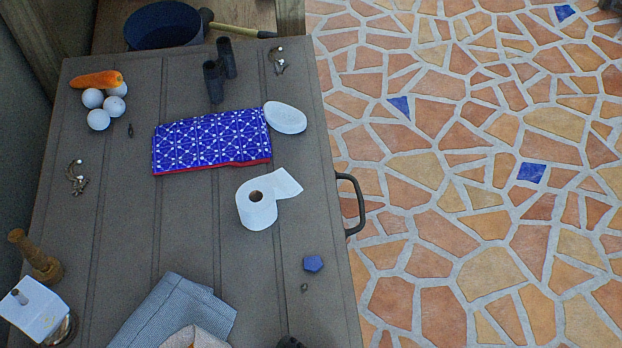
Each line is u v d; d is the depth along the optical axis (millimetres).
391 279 1576
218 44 1166
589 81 1987
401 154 1824
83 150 1135
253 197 1014
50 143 1151
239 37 1884
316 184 1077
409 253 1622
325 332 913
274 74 1245
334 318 926
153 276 978
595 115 1900
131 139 1149
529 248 1622
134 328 904
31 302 836
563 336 1476
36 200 1073
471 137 1856
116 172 1102
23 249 890
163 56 1289
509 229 1659
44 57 1397
